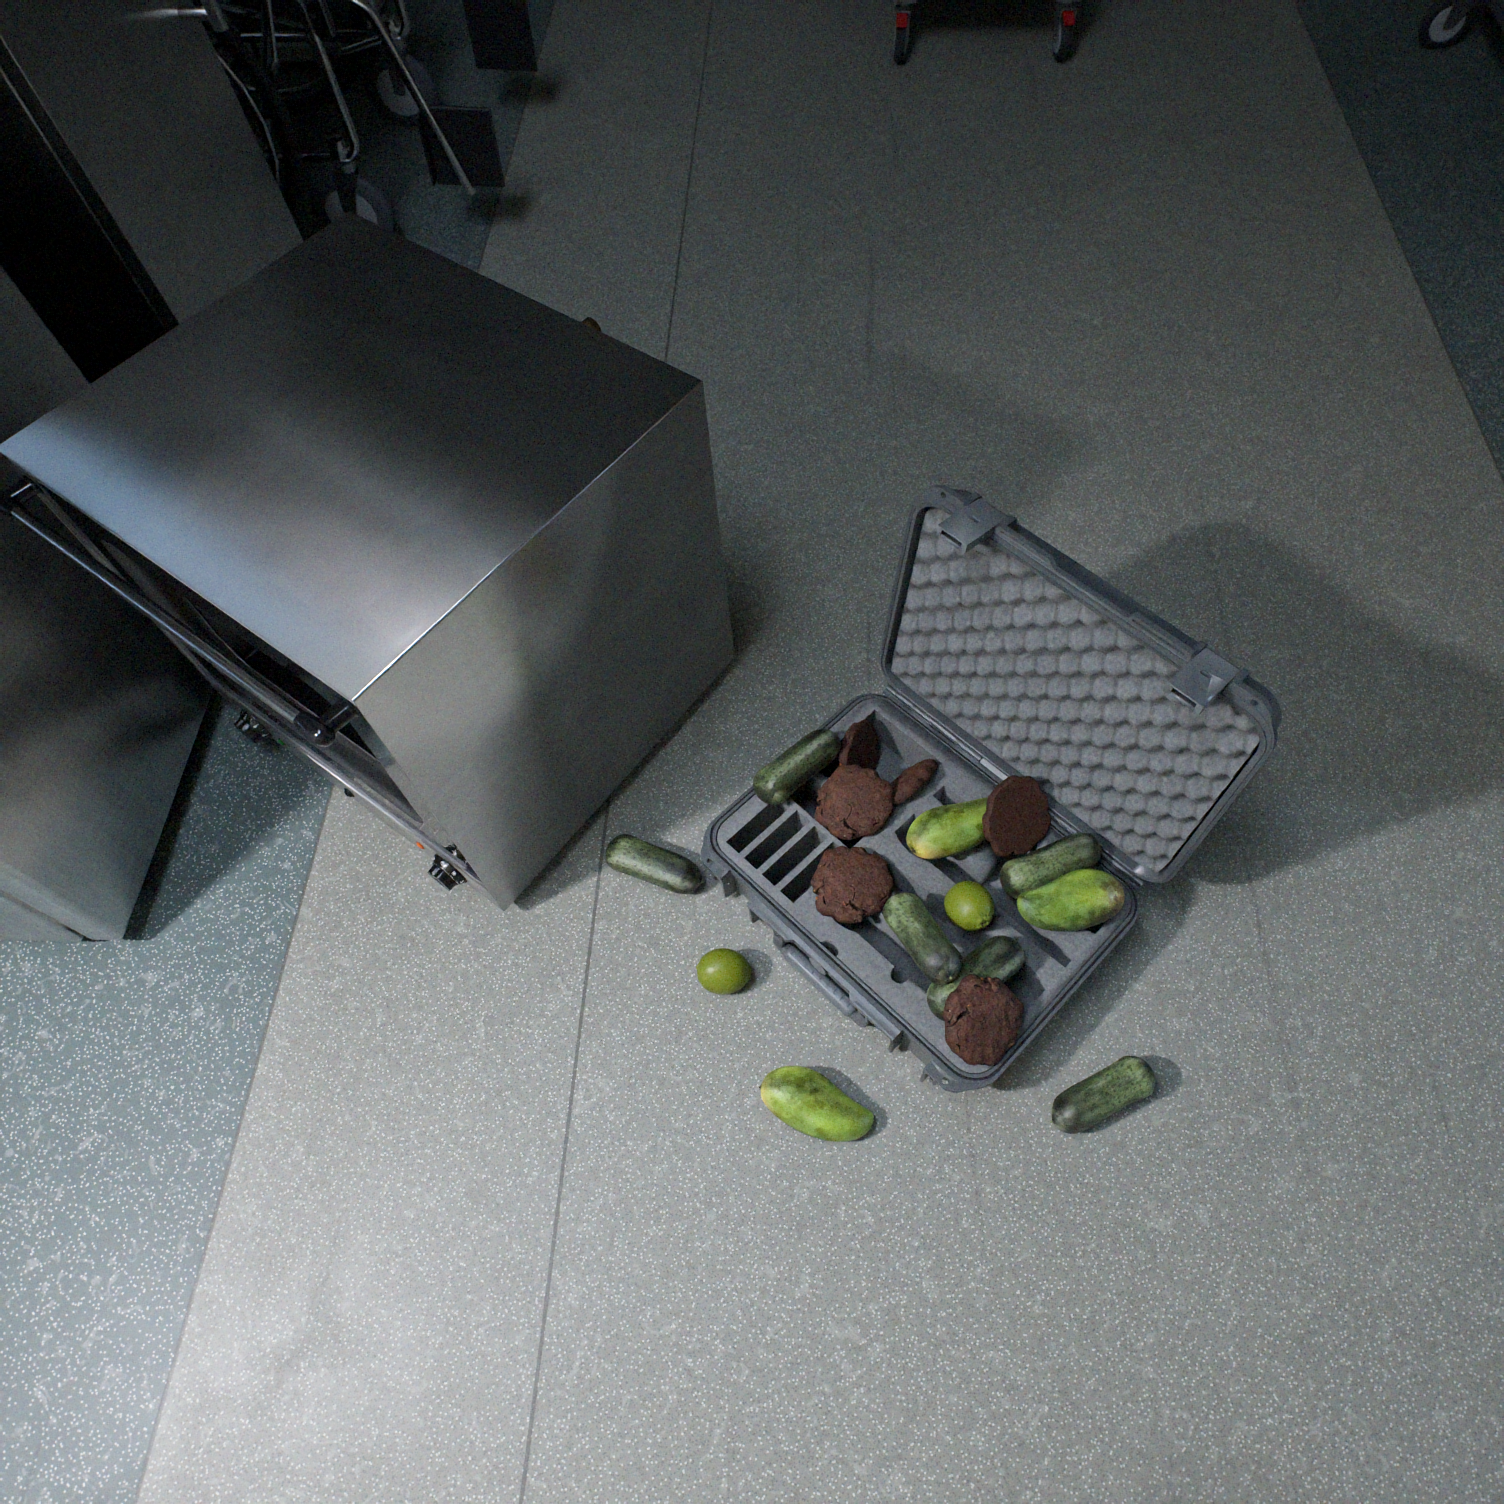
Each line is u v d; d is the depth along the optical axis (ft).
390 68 7.679
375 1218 4.139
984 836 4.475
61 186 4.261
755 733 5.231
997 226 7.266
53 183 4.251
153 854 4.815
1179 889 4.753
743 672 5.419
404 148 7.954
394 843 4.976
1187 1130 4.227
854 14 8.792
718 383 6.527
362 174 7.794
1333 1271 3.954
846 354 6.632
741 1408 3.783
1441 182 7.393
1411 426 6.189
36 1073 4.464
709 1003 4.547
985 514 3.880
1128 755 4.094
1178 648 3.562
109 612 4.487
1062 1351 3.846
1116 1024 4.452
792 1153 4.225
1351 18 8.549
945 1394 3.788
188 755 5.072
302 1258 4.072
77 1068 4.470
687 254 7.196
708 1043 4.459
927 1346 3.867
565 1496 3.662
